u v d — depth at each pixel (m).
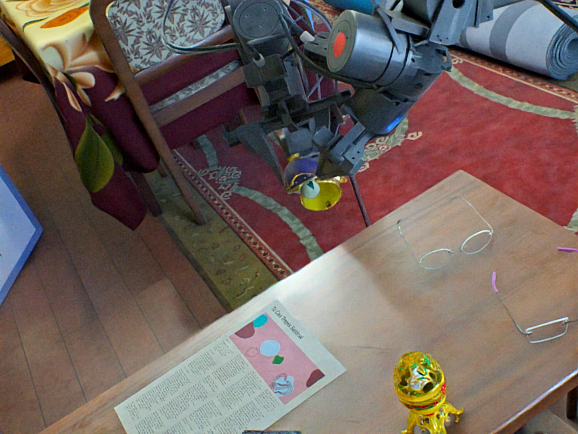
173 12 2.367
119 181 2.561
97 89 2.459
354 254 1.226
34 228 3.011
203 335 1.188
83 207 3.115
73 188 3.282
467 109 2.751
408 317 1.076
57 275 2.766
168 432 1.050
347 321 1.109
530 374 0.934
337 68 0.731
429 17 0.716
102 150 2.503
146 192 2.798
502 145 2.505
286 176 0.909
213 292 2.385
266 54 0.929
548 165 2.344
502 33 2.772
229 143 0.963
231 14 0.993
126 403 1.123
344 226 2.434
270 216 2.615
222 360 1.129
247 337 1.151
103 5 2.247
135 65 2.414
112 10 2.277
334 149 0.783
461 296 1.076
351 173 0.805
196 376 1.120
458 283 1.098
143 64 2.422
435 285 1.110
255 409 1.032
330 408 0.992
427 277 1.128
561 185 2.250
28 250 2.946
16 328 2.583
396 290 1.128
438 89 2.932
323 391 1.019
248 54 0.946
